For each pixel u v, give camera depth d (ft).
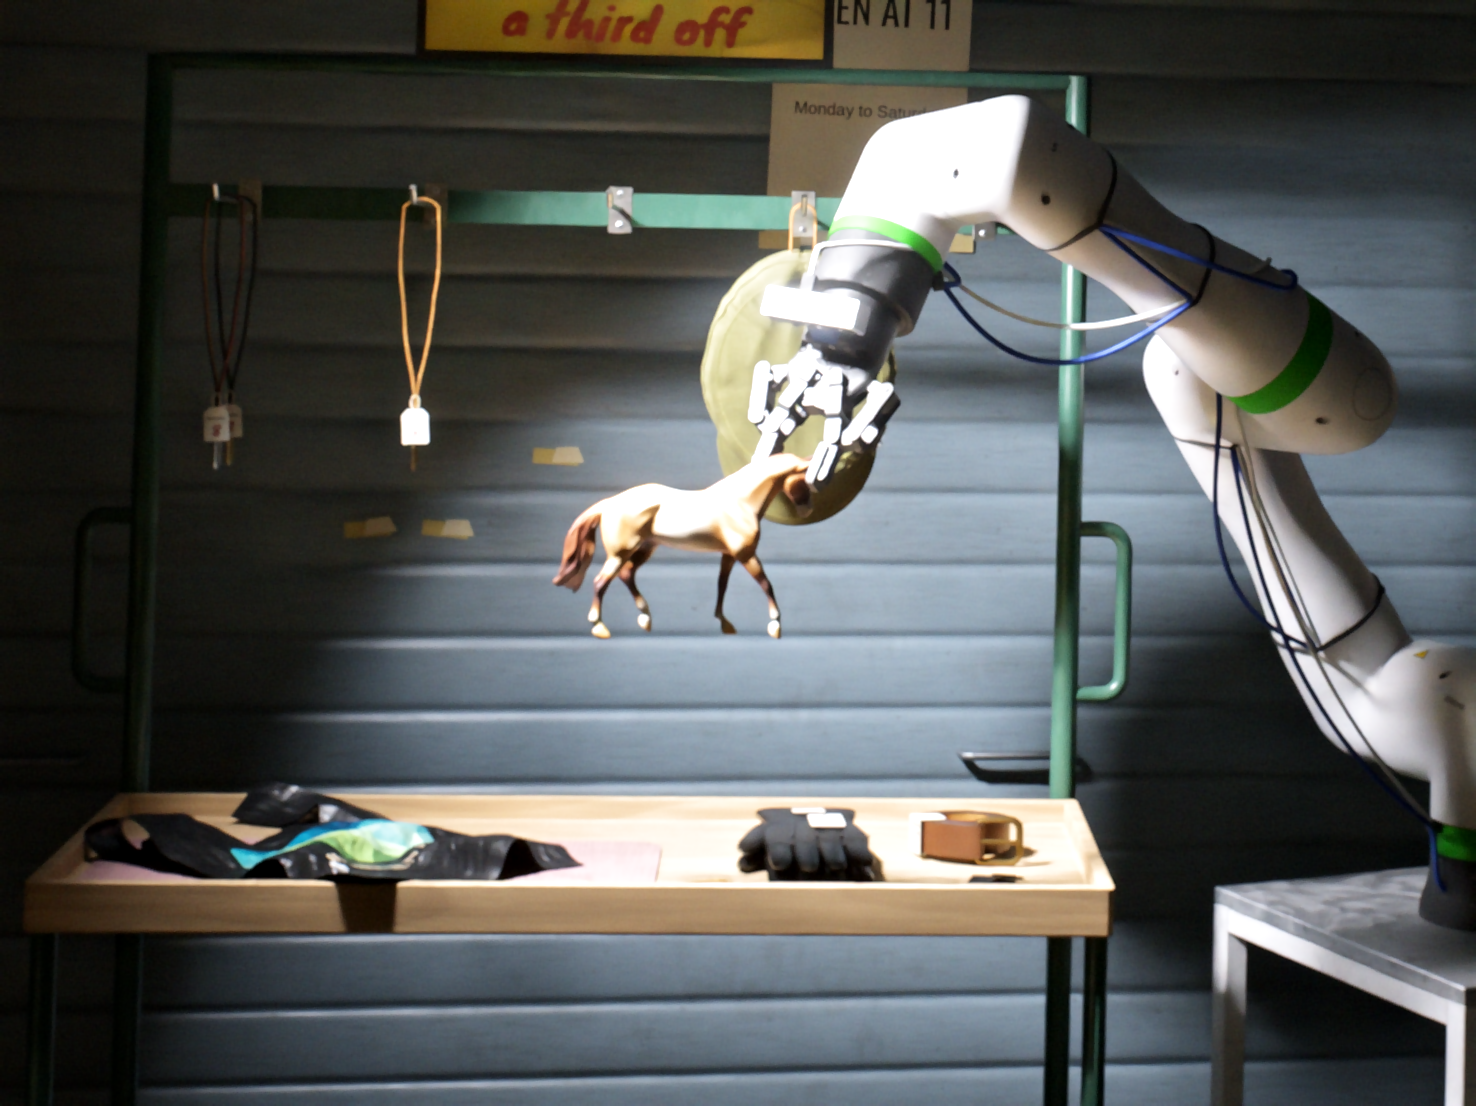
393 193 10.398
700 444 11.563
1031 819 10.423
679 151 11.592
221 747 11.249
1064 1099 10.452
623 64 10.491
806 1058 11.541
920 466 11.689
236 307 9.884
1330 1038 11.856
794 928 9.142
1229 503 10.671
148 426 10.300
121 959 10.226
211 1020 11.216
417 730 11.363
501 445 11.448
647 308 11.550
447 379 11.425
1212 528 11.857
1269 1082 11.813
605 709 11.494
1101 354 9.696
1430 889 10.536
